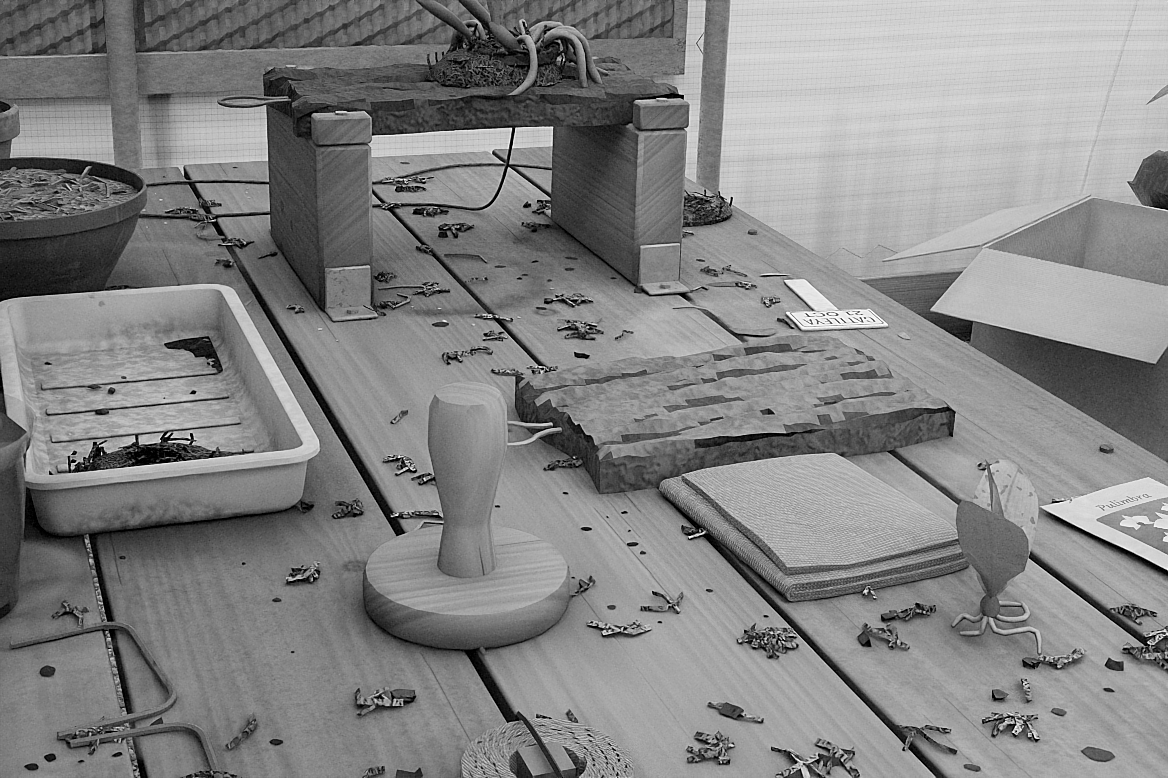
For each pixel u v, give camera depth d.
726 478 0.844
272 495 0.813
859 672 0.700
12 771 0.613
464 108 1.126
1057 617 0.750
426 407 0.959
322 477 0.866
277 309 1.113
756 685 0.686
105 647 0.699
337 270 1.101
